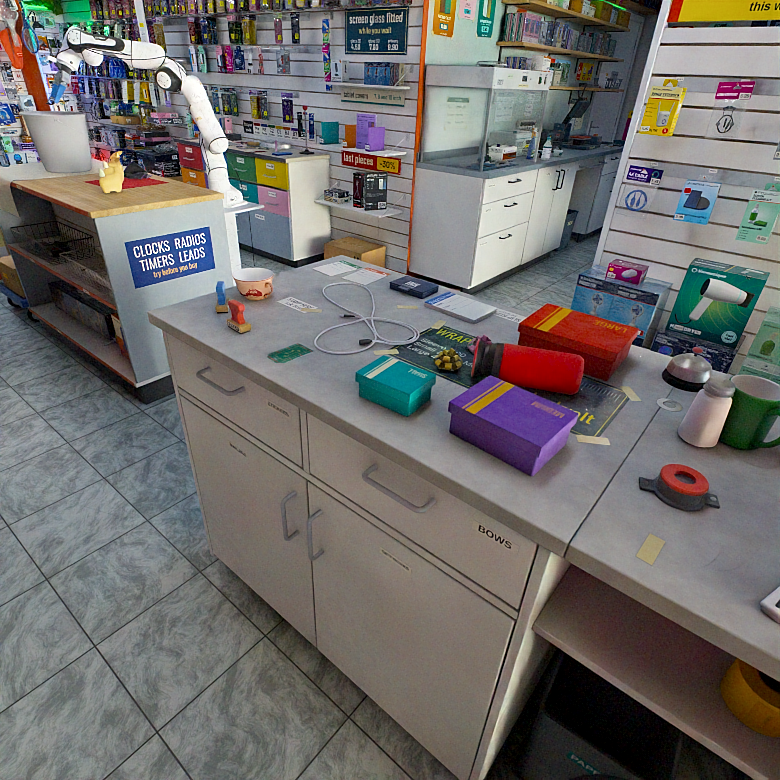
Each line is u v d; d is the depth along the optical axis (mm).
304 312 1175
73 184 2337
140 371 2319
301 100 3985
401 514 847
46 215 2894
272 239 4186
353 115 3722
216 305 1144
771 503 688
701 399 763
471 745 998
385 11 3242
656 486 698
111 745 1207
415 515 823
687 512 667
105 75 5290
